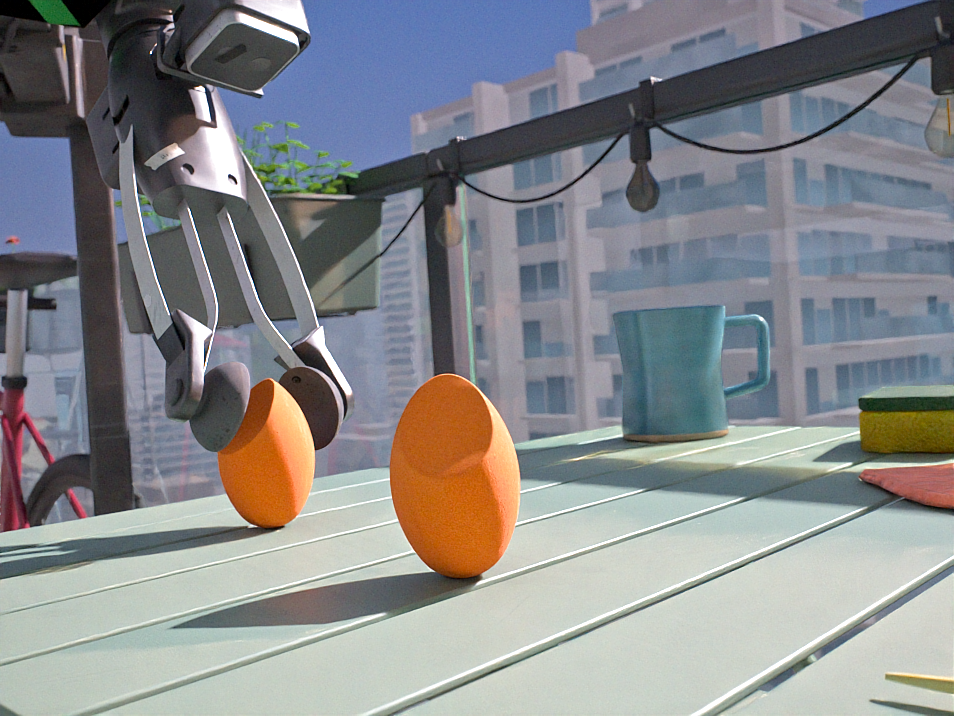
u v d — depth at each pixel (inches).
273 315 48.88
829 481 17.66
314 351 17.64
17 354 60.65
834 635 9.00
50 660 9.59
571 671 8.33
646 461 22.14
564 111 41.80
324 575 12.68
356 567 13.07
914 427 20.59
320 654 9.24
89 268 36.32
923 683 7.15
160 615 11.07
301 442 16.09
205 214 18.68
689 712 7.26
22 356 60.98
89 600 12.01
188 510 18.99
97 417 36.37
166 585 12.57
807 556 11.98
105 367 36.49
